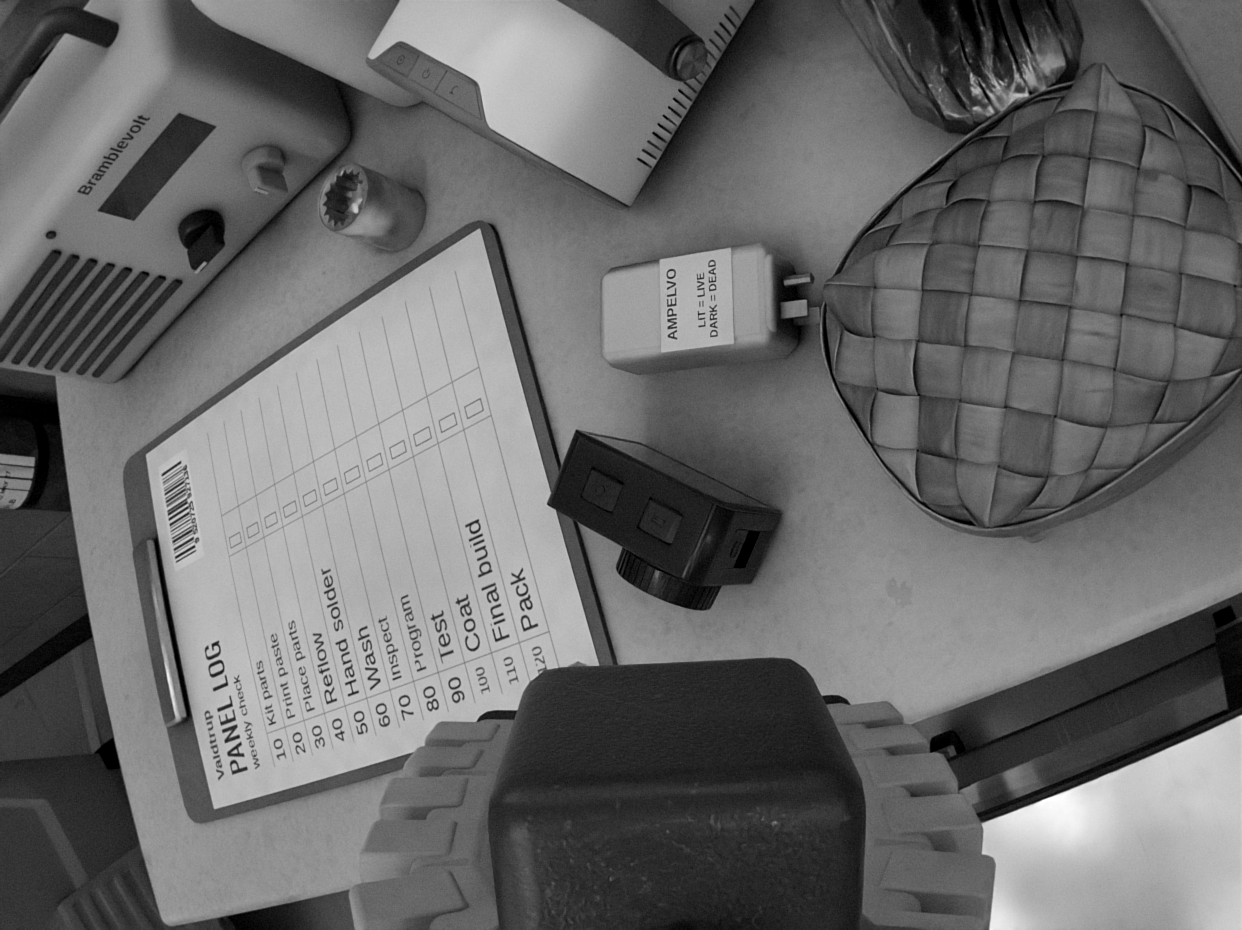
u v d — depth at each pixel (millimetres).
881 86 394
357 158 536
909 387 297
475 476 473
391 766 488
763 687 75
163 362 611
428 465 488
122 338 586
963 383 280
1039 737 967
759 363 412
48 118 474
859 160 397
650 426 435
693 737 67
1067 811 498
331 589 515
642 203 445
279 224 564
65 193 463
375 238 493
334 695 509
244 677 546
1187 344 255
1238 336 251
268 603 539
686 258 397
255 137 493
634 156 400
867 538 385
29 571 1645
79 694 2143
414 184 513
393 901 110
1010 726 1178
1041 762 1155
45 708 2228
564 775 62
